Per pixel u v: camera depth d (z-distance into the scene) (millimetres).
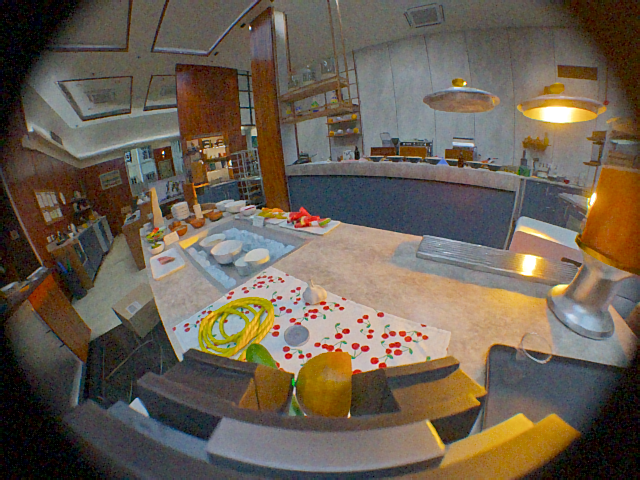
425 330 363
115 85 2415
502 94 2322
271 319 437
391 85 3703
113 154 4104
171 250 869
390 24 2480
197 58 2845
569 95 128
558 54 1225
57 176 1822
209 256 1052
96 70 1555
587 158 1573
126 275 2226
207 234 1145
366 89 4098
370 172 2249
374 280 564
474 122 2968
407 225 2234
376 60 3582
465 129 3157
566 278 337
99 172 3820
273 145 2987
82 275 1683
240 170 5001
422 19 2113
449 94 272
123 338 1129
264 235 1080
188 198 1638
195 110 3520
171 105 5093
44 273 623
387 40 3132
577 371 131
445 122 3370
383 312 440
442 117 3363
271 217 1202
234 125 4498
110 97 2693
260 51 2358
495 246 1614
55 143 1658
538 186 2181
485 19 1616
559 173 2078
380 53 3435
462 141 3307
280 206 3418
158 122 5183
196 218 1275
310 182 2899
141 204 2301
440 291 469
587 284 198
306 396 89
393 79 3603
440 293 462
